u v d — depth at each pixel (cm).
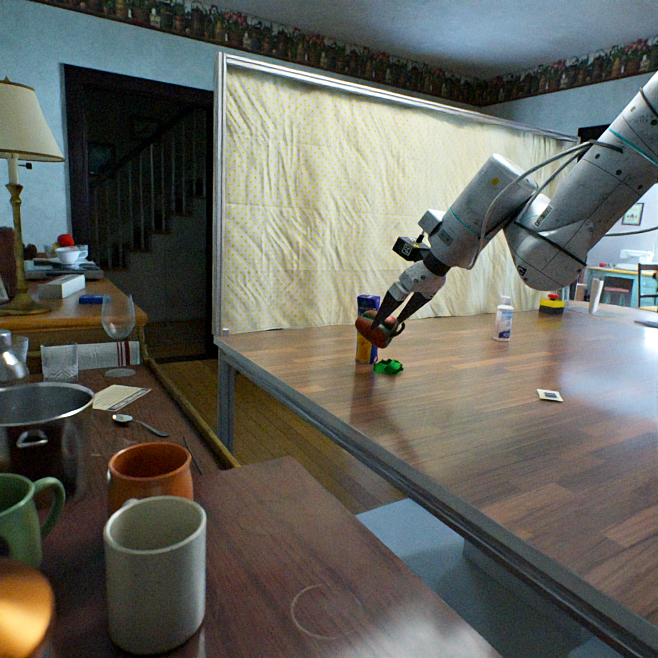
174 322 559.0
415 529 168.2
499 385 108.0
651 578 49.7
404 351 131.8
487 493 63.8
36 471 68.6
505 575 143.0
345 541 56.8
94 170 572.5
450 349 136.8
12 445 66.3
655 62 380.7
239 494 65.1
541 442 80.1
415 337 148.8
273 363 114.3
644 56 387.1
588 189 72.6
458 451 75.2
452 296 186.0
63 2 325.3
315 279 151.4
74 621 43.8
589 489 66.3
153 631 40.2
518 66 472.4
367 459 80.8
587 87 427.1
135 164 594.6
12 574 22.6
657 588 48.3
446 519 66.2
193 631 42.7
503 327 149.2
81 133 344.2
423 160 164.5
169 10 357.8
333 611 46.6
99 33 339.0
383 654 42.3
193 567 41.3
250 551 54.2
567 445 79.6
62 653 40.6
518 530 56.3
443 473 68.3
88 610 45.1
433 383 106.7
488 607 135.6
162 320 556.8
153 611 39.8
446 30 395.4
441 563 152.1
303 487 67.7
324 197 147.4
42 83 328.6
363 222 156.6
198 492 65.0
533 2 338.0
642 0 326.0
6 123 127.9
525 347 144.3
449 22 379.5
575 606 51.5
